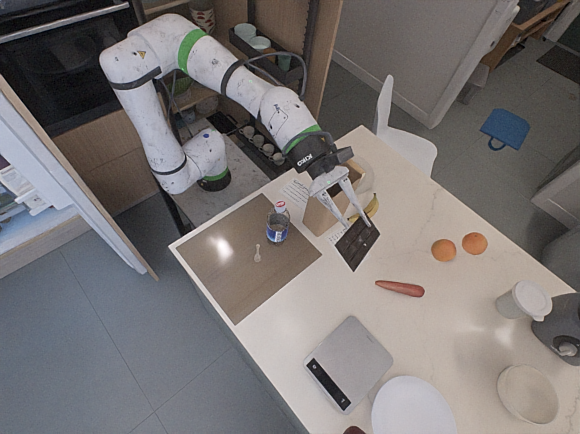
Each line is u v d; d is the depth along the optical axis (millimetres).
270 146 2129
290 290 990
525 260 1122
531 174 2642
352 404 826
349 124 2759
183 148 1131
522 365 865
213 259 1019
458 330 971
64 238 1937
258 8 1581
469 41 2215
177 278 1920
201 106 2422
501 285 1063
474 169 2613
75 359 1650
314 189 690
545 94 3257
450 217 1190
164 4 1545
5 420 1493
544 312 902
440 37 2346
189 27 829
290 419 1365
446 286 1043
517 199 2486
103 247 1980
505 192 2513
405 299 1008
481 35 2127
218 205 1315
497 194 2495
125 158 1766
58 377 1602
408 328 961
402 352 923
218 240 1055
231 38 1597
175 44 826
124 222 2082
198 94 2136
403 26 2509
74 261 1918
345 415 829
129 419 1538
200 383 1645
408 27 2484
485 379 905
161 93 1689
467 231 1164
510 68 3451
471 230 1168
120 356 1676
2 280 1823
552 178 2421
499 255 1123
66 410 1534
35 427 1490
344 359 881
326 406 836
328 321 951
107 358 1666
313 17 1303
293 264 1035
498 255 1123
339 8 1247
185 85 2080
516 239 2289
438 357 925
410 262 1077
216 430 1547
